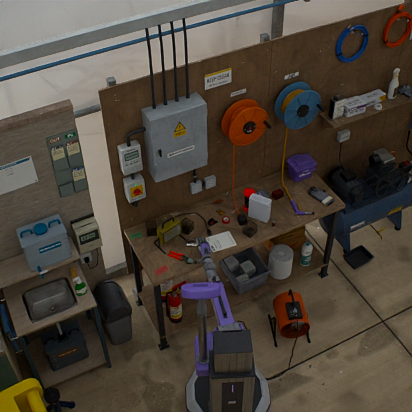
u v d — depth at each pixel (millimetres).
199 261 4050
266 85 4128
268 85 4137
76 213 4003
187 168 4069
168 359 4565
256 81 4061
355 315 4803
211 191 4561
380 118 4974
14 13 3355
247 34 4231
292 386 4368
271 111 4314
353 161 5182
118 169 3985
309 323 4763
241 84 4016
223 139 4267
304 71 4213
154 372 4487
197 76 3799
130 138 3866
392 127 5136
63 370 4407
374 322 4747
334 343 4621
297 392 4332
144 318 4845
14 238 3885
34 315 4047
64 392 4381
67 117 3490
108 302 4385
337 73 4384
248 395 3612
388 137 5202
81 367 4423
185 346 4645
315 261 5011
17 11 3356
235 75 3941
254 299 4952
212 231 4332
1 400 2959
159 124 3709
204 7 3494
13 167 3528
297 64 4138
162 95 3766
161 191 4308
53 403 4018
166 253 4193
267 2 4134
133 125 3810
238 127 4033
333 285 5030
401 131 5238
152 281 4017
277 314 4555
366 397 4281
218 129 4182
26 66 3602
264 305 4905
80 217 4043
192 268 4096
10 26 3394
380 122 5010
